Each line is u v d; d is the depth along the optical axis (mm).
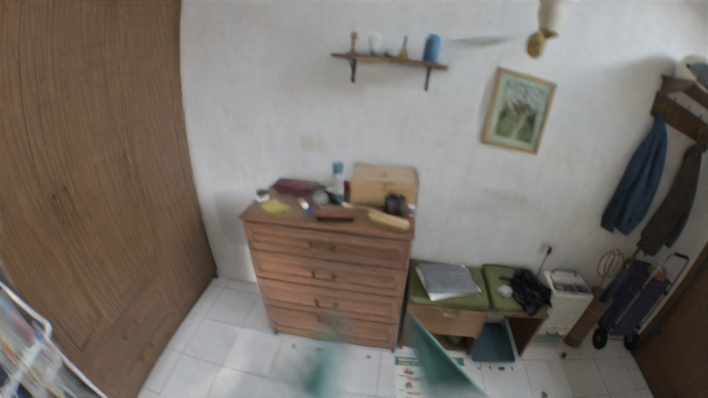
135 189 913
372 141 1309
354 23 918
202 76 1039
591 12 877
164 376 1105
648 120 1157
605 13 866
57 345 479
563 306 1564
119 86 644
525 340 1651
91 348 657
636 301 1589
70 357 528
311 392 104
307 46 1023
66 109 415
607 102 1135
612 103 1134
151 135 939
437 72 1115
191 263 1458
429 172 1404
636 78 1035
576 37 965
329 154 1343
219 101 1133
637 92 1078
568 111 1186
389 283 1258
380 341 1515
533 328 1579
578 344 1791
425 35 1015
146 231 1033
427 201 1500
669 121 1123
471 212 1536
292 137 1282
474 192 1466
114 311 824
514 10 924
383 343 1523
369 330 1459
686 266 1409
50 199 441
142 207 983
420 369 138
